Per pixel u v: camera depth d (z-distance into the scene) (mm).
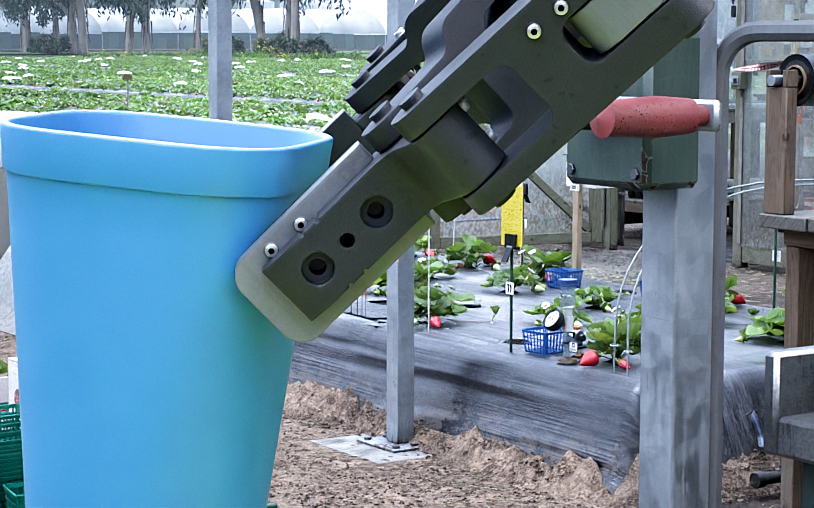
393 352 5741
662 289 1694
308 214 391
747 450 5258
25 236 403
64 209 396
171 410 400
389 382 5769
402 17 5629
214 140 450
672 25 355
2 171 1787
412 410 5772
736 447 5239
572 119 362
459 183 369
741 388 5300
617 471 5105
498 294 6919
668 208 1681
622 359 5343
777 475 5141
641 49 357
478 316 6363
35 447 412
